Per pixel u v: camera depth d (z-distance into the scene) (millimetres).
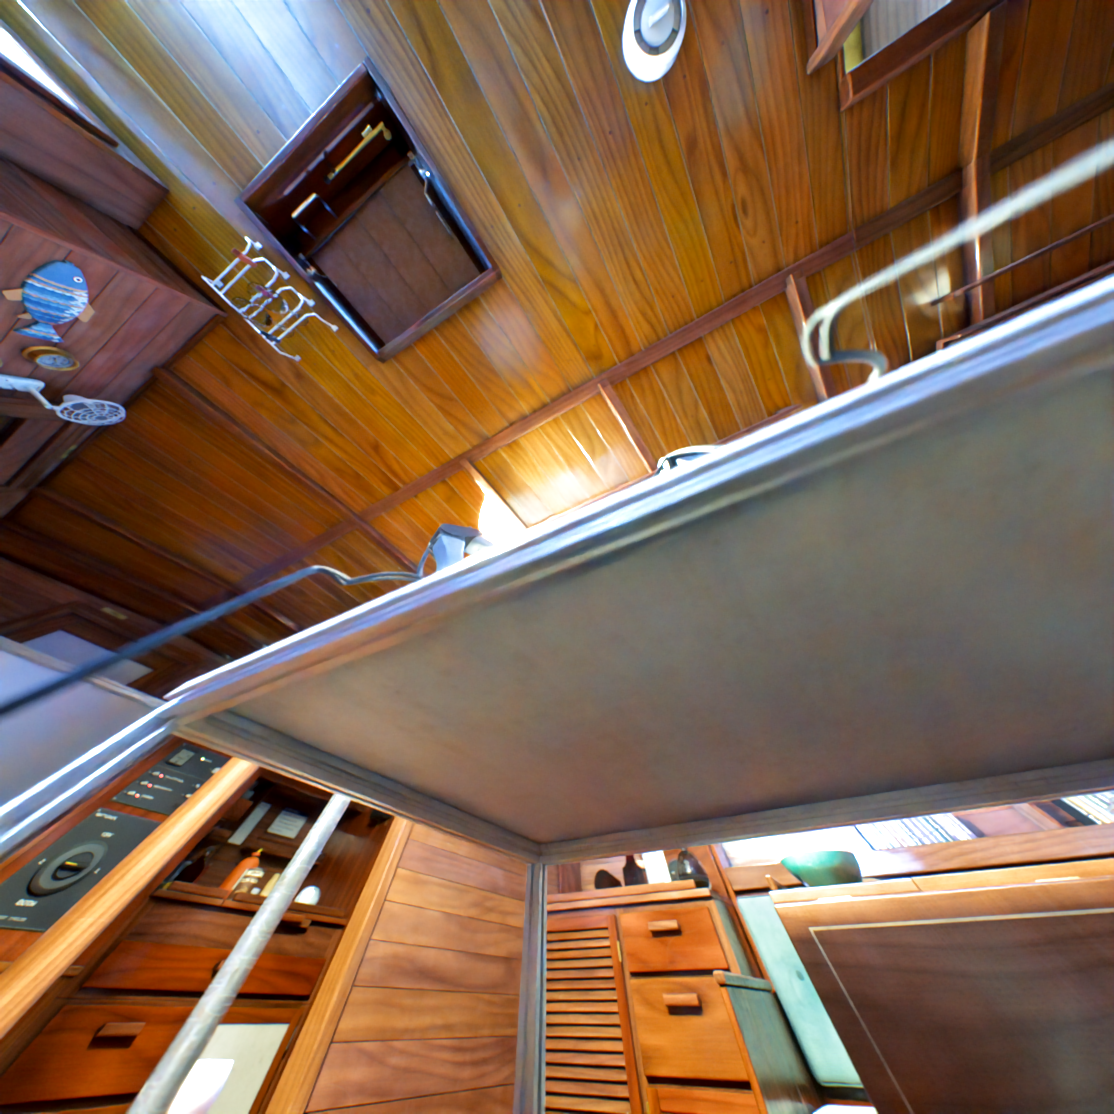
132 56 764
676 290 1070
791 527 259
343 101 811
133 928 1052
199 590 1837
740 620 320
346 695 397
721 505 212
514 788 557
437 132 849
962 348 198
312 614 1926
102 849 1079
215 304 1039
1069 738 452
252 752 412
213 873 1565
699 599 304
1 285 732
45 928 942
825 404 226
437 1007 932
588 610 313
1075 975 424
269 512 1538
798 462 194
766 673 369
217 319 1066
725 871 1361
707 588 296
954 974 461
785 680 377
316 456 1378
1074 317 179
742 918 1224
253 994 1160
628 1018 994
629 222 966
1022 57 807
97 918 604
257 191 899
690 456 558
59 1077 840
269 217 974
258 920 421
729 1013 794
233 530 1595
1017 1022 415
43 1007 881
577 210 947
